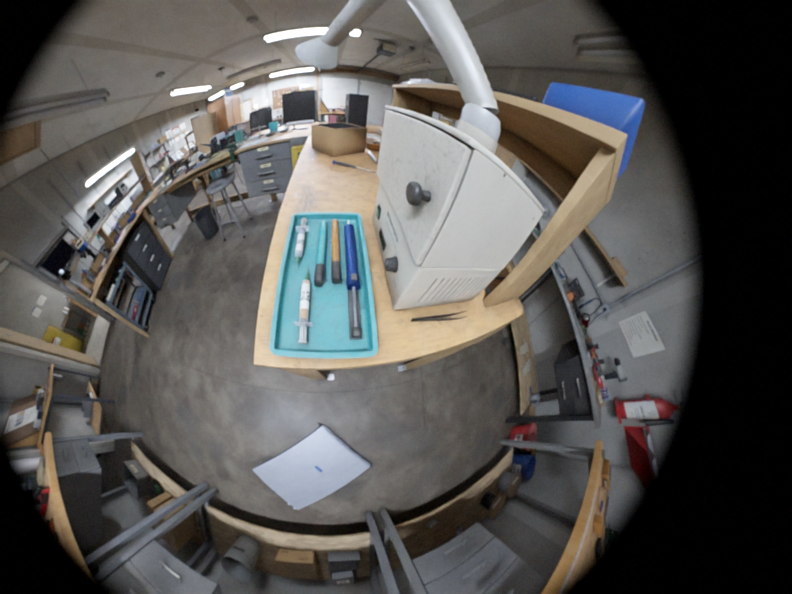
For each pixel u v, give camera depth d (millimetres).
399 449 663
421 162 116
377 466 602
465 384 850
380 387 911
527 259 127
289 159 924
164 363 766
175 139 1692
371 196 402
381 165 223
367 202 386
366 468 576
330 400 868
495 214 93
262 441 668
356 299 249
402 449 660
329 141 508
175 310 1057
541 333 619
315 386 911
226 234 1544
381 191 263
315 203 377
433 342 222
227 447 569
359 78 2588
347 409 840
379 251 307
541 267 133
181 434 469
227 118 1821
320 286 258
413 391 882
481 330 226
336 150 529
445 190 94
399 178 170
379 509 348
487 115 55
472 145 53
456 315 244
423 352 215
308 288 247
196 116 2040
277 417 781
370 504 392
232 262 1353
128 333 728
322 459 618
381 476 548
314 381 927
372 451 674
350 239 287
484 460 372
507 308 247
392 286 244
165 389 638
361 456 651
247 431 688
